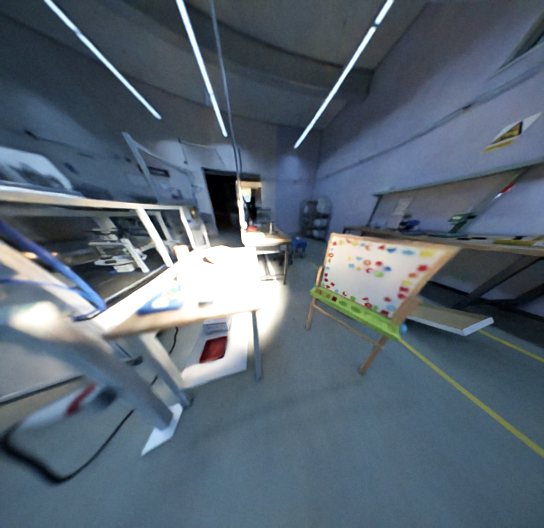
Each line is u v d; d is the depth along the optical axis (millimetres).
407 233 2041
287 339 1263
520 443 927
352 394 947
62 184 6150
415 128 2493
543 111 1733
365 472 743
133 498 715
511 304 1788
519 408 1050
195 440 794
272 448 763
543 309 1723
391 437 832
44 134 4009
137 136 4132
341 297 965
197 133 4268
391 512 696
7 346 843
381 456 782
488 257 1893
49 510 742
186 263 843
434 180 2245
